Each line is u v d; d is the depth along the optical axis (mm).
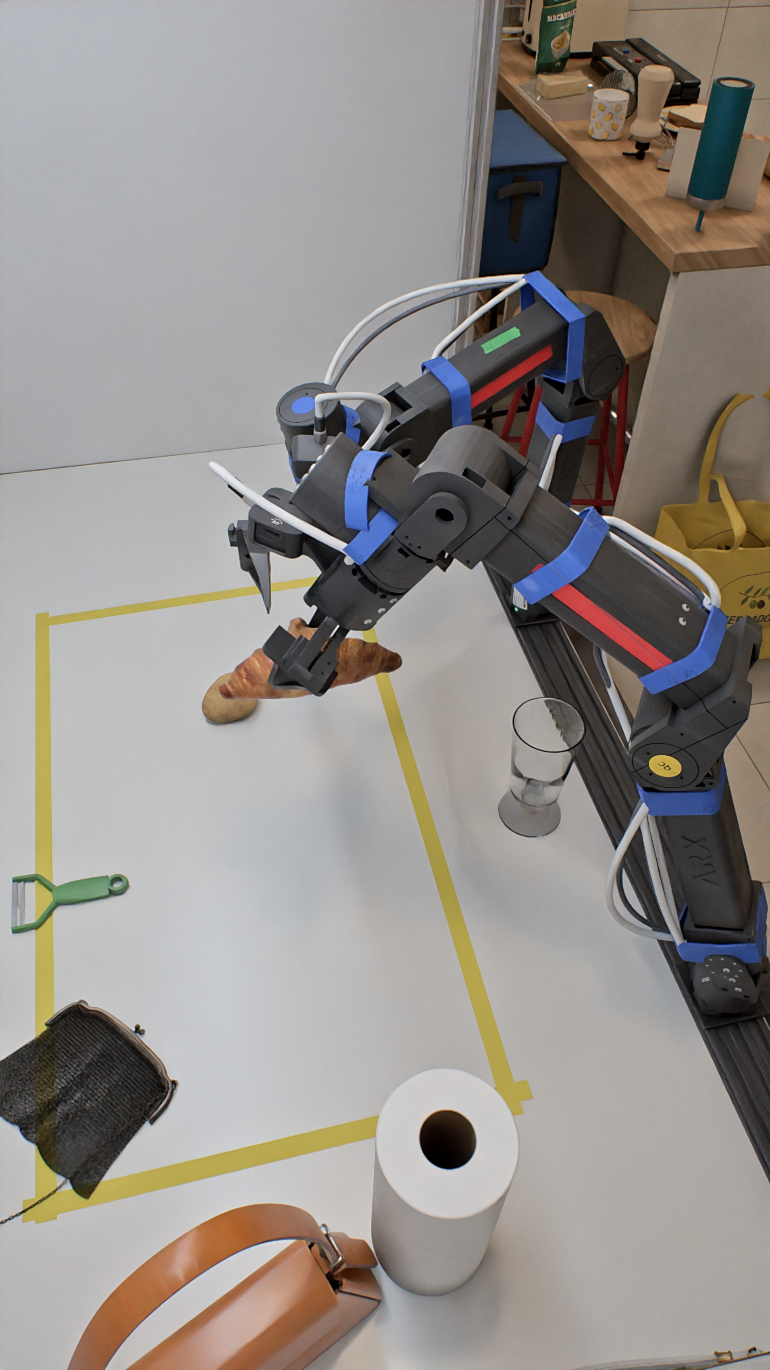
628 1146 899
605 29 2663
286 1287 713
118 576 1420
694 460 2247
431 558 682
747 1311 812
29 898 1059
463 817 1144
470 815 1147
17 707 1244
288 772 1184
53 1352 782
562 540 660
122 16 1184
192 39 1217
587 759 1186
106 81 1229
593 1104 924
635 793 1148
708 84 3039
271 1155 886
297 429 923
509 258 2335
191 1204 857
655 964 1023
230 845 1111
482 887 1081
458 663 1315
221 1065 941
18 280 1375
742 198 1994
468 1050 956
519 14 3435
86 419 1549
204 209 1364
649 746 722
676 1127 911
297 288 1475
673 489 2297
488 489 640
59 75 1213
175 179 1328
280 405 941
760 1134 889
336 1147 892
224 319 1483
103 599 1386
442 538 666
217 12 1203
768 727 2273
